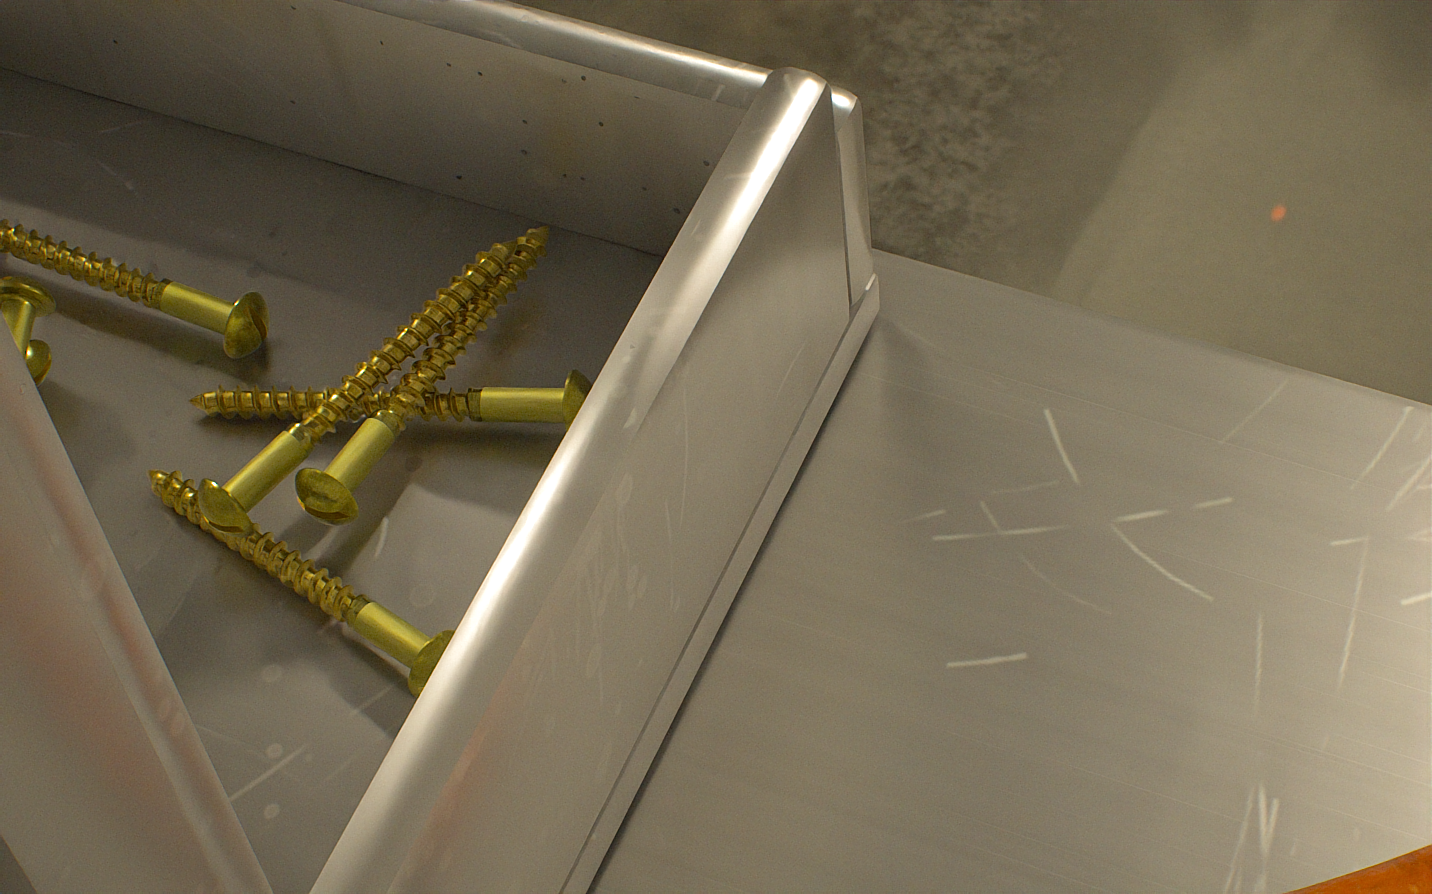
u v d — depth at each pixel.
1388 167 1.699
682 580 0.451
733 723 0.470
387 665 0.468
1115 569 0.482
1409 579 0.476
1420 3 1.775
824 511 0.494
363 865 0.375
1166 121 1.734
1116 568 0.482
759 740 0.468
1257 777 0.457
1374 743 0.458
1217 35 1.772
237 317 0.499
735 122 0.473
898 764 0.463
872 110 1.758
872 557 0.487
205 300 0.505
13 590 0.239
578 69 0.480
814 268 0.470
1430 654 0.467
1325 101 1.733
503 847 0.408
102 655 0.256
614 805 0.452
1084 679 0.470
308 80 0.514
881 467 0.498
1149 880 0.447
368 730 0.461
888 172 1.727
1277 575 0.479
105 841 0.267
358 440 0.476
